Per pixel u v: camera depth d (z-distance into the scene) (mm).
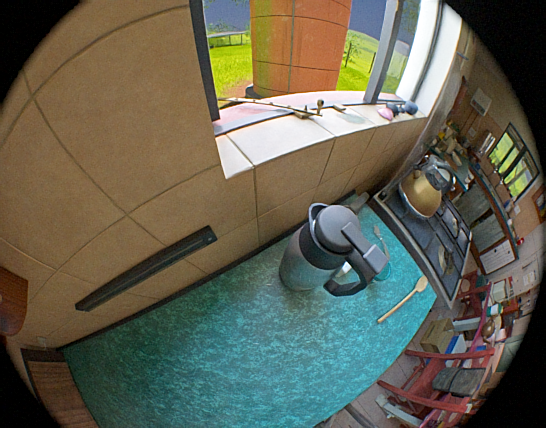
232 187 230
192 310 410
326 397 276
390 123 322
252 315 407
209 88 213
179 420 223
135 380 274
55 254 102
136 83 71
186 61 79
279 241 510
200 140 146
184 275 368
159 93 88
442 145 844
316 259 239
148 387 271
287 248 322
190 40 65
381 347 331
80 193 97
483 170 902
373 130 309
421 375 491
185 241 248
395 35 149
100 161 95
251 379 318
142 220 176
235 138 253
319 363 334
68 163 71
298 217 483
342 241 195
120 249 184
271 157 226
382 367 297
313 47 1385
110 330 347
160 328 377
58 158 60
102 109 67
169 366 321
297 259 274
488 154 701
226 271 465
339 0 639
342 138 273
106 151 93
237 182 227
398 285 420
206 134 144
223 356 350
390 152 520
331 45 1344
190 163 160
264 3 901
